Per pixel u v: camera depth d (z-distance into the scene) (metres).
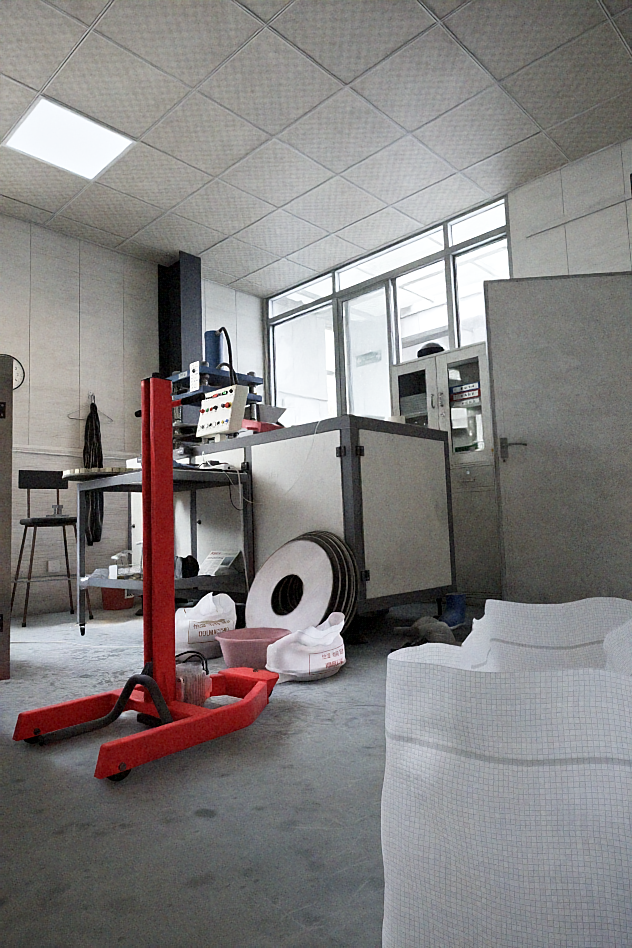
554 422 3.719
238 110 3.566
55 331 4.793
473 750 0.289
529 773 0.273
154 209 4.611
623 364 3.723
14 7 2.825
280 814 1.181
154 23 2.939
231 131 3.748
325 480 3.034
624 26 3.059
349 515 2.923
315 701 1.956
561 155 4.116
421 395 4.567
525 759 0.274
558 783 0.269
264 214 4.742
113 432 5.070
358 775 1.355
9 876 0.997
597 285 3.778
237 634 2.676
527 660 0.584
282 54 3.160
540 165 4.223
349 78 3.344
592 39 3.134
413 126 3.763
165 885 0.955
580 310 3.771
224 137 3.802
